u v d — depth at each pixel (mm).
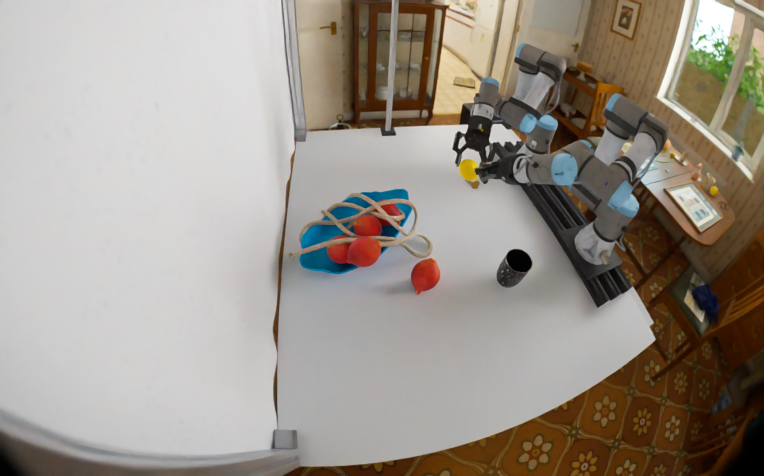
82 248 116
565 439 672
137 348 142
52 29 84
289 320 568
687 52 1371
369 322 575
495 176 651
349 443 356
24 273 63
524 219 825
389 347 527
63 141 106
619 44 2041
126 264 157
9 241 58
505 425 363
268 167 669
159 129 227
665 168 1145
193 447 142
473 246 748
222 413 221
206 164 327
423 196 911
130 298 153
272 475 195
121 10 152
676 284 816
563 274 650
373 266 699
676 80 1555
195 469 91
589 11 2333
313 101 2550
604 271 601
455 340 535
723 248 971
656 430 469
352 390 448
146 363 145
